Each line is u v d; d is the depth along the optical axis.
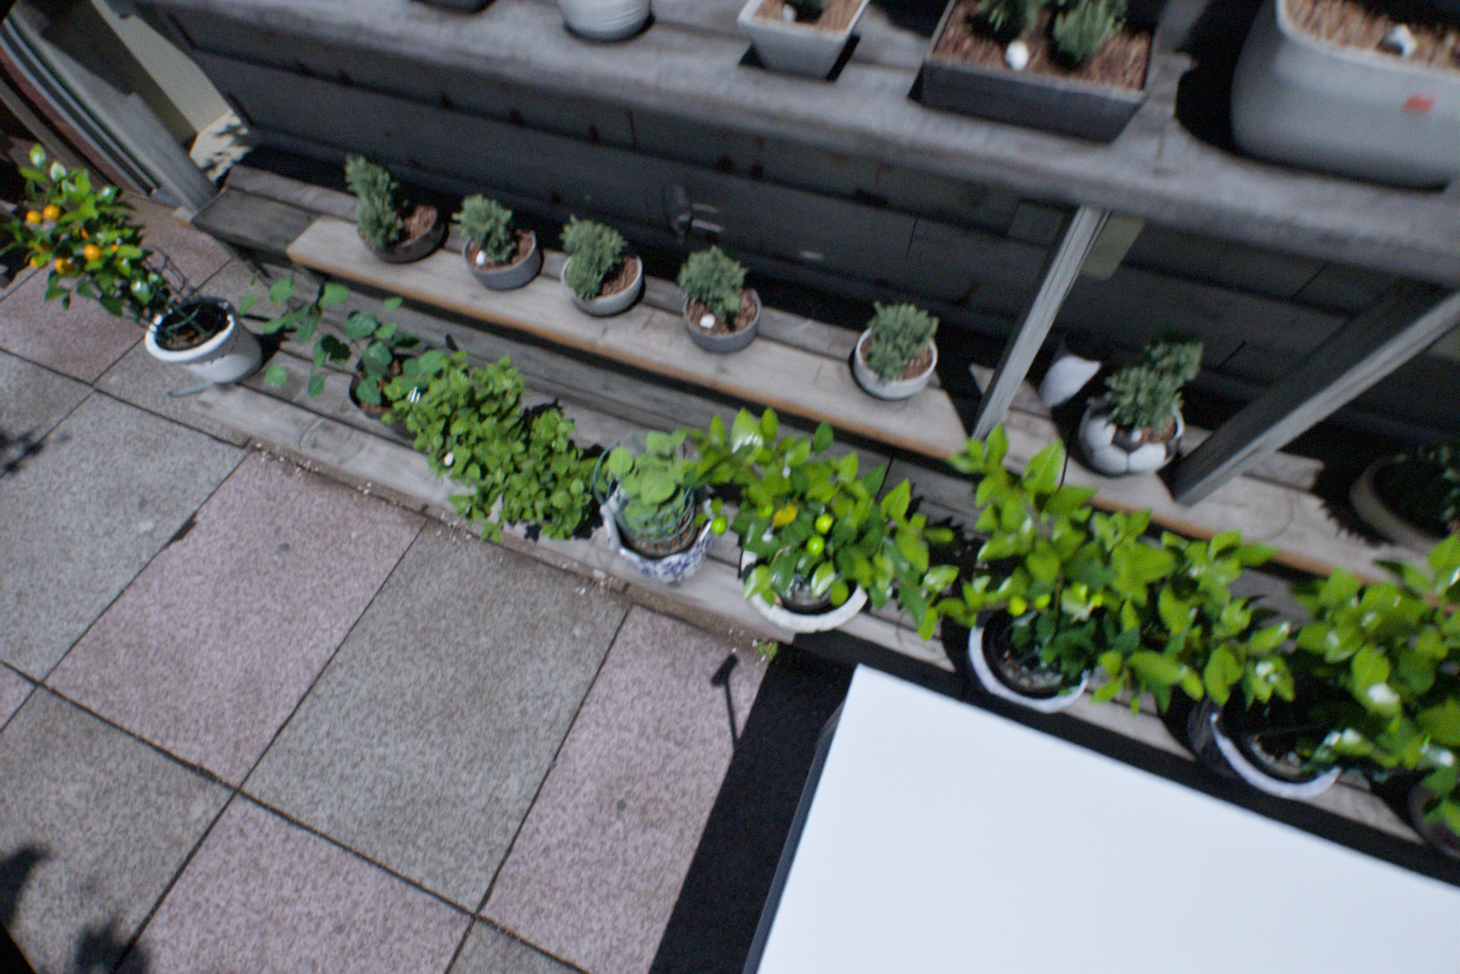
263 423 1.654
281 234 1.470
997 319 1.239
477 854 1.336
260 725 1.475
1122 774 0.736
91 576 1.671
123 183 2.413
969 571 1.410
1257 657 0.876
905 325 1.076
